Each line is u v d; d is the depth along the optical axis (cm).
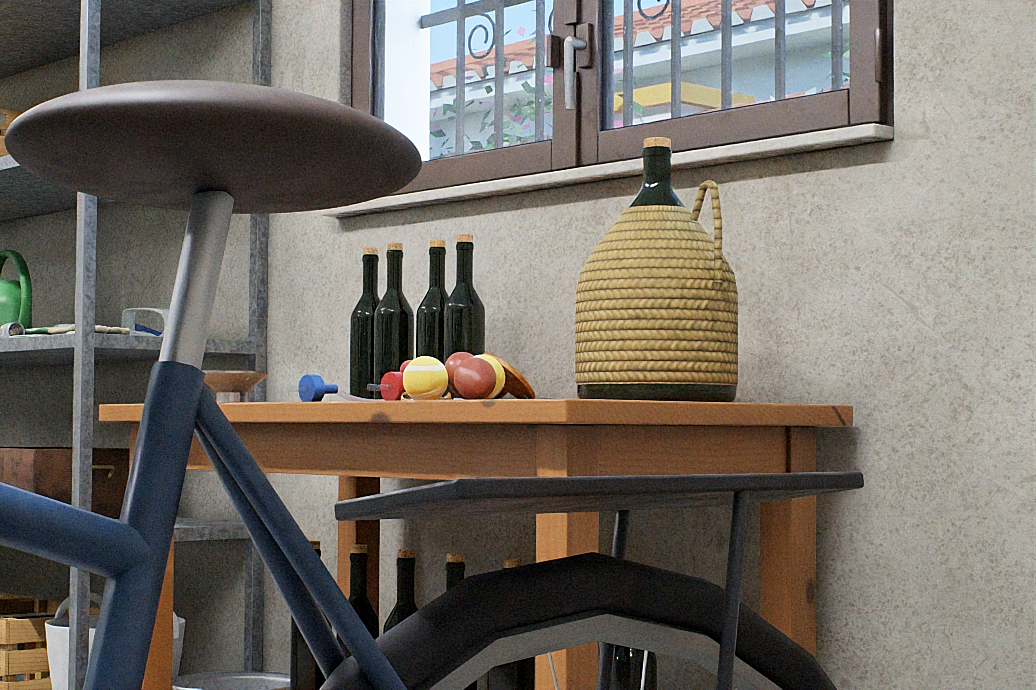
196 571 402.3
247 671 361.0
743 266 284.3
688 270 253.2
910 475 259.0
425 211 345.4
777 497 125.9
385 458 258.0
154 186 96.0
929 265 257.9
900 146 262.5
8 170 384.5
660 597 114.5
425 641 101.0
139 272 426.3
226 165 94.3
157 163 92.9
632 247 255.6
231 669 390.1
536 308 320.5
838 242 270.3
